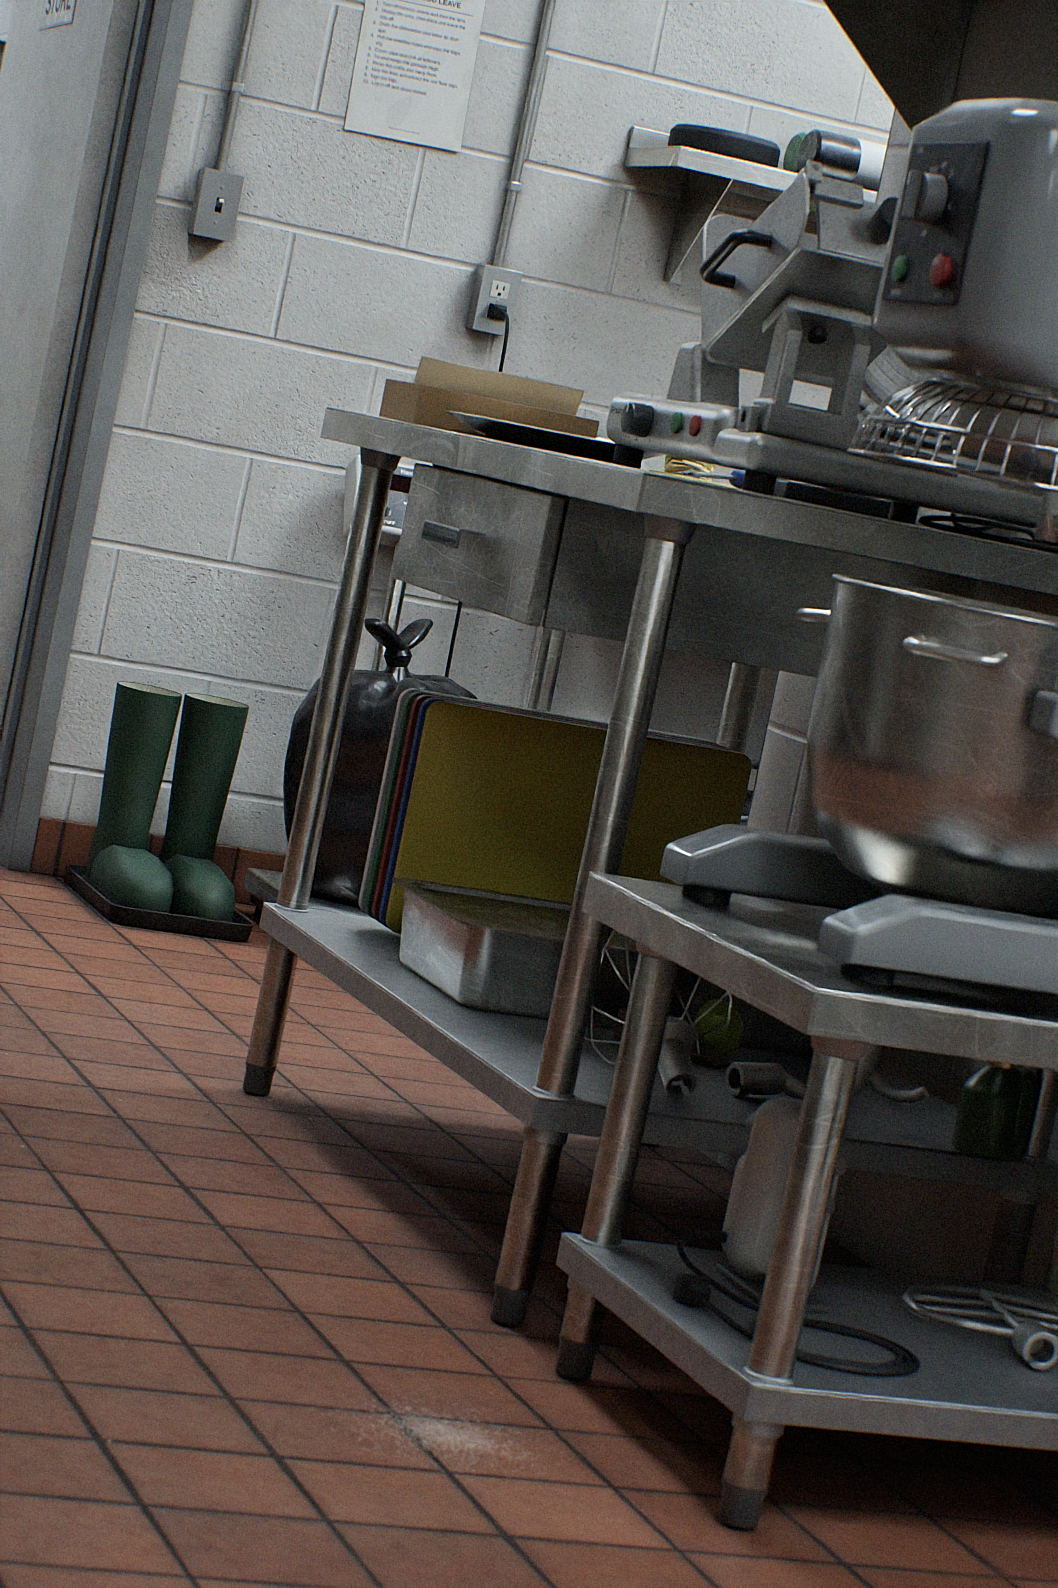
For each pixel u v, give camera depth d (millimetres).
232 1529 2876
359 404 6307
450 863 4518
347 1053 5110
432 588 4207
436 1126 4708
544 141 6341
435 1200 4256
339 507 6325
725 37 6421
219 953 5773
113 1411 3134
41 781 6215
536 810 4545
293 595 6323
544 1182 3701
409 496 4342
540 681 6396
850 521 3646
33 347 6448
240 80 6122
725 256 3763
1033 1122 3886
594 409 6453
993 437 3184
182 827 6104
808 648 4012
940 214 3244
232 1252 3799
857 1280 3621
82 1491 2895
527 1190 3701
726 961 3217
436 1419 3316
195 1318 3501
